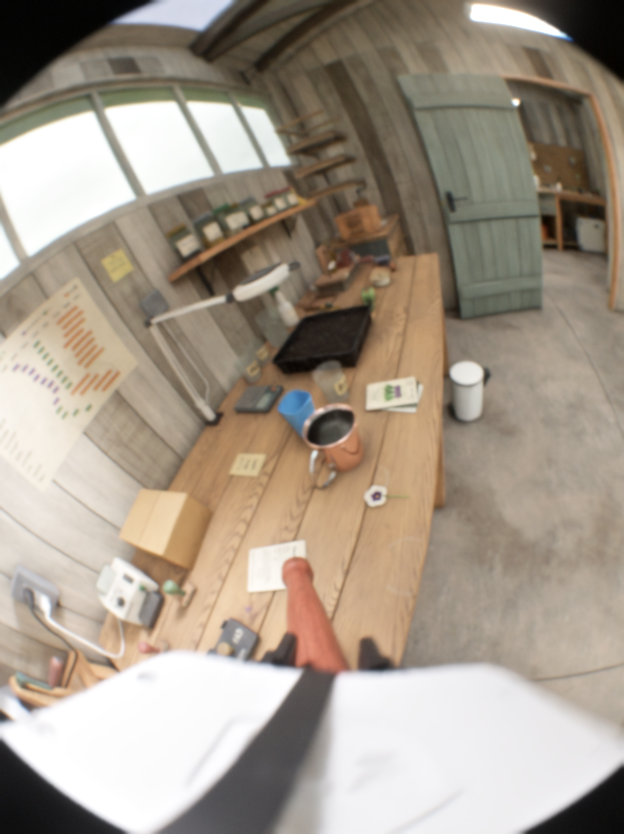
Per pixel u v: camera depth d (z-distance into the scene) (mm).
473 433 1340
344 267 1198
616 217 850
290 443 637
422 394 587
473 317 1988
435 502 1126
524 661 572
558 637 562
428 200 1546
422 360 663
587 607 568
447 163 1161
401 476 476
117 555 540
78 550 442
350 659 297
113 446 567
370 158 1411
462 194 1303
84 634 382
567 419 1128
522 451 1151
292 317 1077
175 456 744
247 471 621
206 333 840
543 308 1778
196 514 528
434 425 521
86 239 421
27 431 357
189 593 433
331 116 1183
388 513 438
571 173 1682
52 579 356
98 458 527
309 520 484
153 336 665
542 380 1355
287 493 543
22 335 327
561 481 961
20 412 340
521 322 1761
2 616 186
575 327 1497
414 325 784
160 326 682
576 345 1394
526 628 658
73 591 399
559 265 2162
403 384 617
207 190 744
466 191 1280
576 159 1442
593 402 1098
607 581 578
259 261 1051
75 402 471
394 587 353
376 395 625
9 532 283
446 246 1783
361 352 782
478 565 919
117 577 422
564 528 830
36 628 263
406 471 479
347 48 629
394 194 1595
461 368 1291
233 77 618
